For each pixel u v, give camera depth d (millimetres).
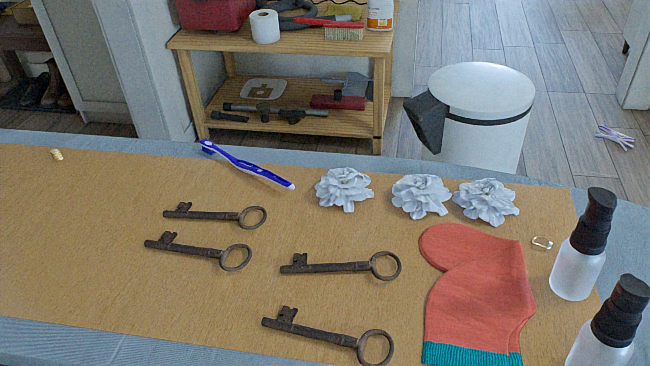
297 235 607
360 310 519
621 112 2389
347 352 483
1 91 2850
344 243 594
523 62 2827
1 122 2585
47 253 604
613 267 548
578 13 3325
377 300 528
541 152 2177
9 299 552
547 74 2708
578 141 2226
